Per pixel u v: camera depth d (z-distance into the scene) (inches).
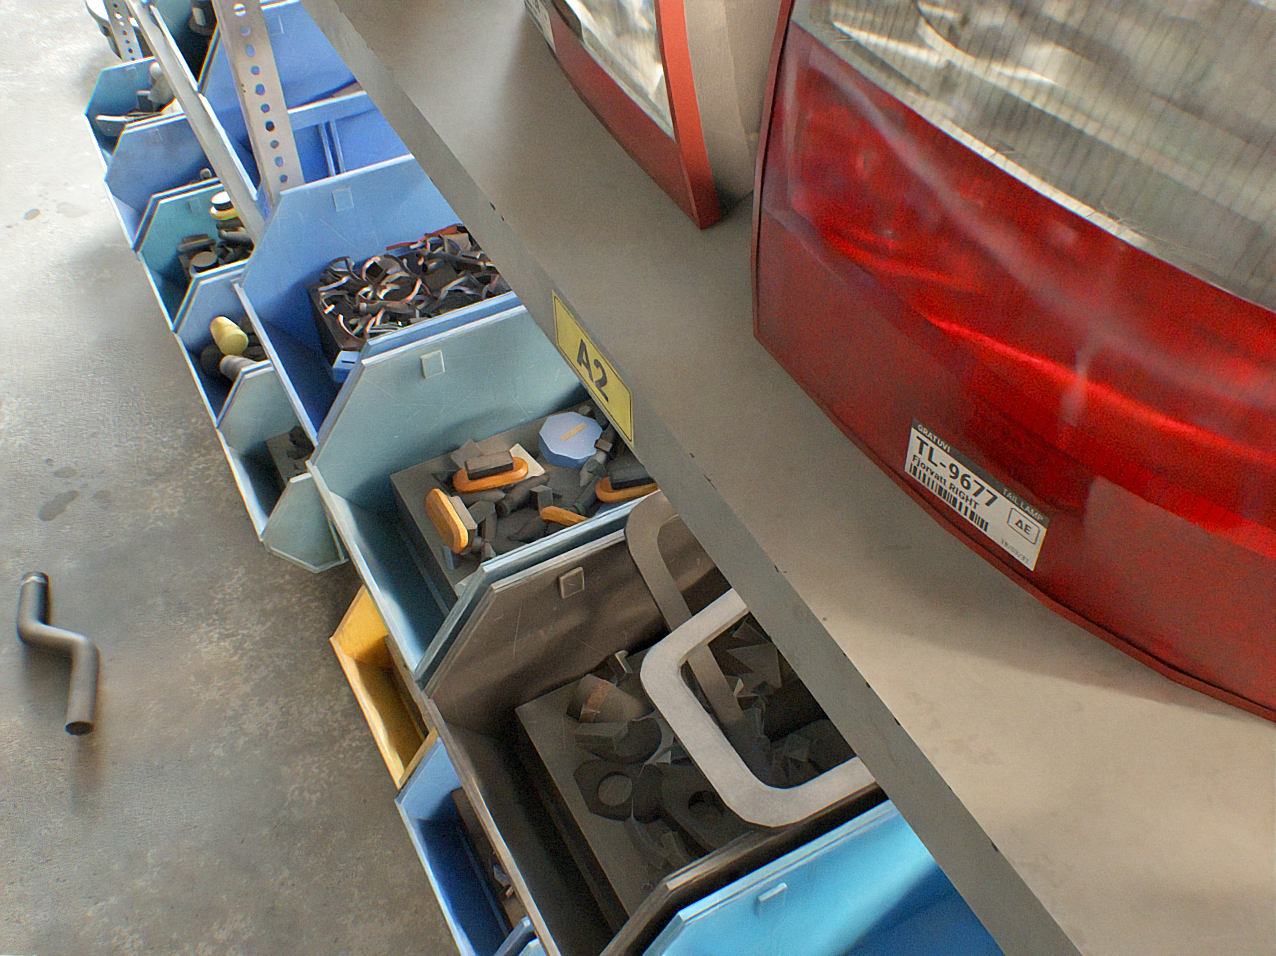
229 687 71.15
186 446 84.68
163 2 62.81
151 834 64.91
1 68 121.00
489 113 22.90
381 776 67.07
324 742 68.57
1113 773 13.38
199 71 63.61
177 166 93.82
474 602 33.62
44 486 82.27
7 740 68.93
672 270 19.57
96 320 94.14
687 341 18.38
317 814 65.57
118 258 99.50
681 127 19.11
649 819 33.73
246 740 68.73
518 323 40.61
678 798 33.57
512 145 22.14
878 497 16.19
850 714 15.00
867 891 30.74
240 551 78.16
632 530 33.59
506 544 39.13
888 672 14.31
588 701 35.83
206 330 80.19
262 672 71.83
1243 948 12.03
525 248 20.11
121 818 65.56
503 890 53.91
